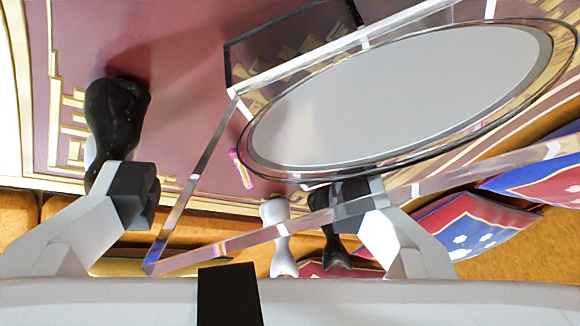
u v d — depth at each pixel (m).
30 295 0.070
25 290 0.070
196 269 0.934
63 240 0.091
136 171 0.108
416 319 0.071
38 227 0.090
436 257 0.092
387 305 0.073
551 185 0.734
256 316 0.066
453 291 0.077
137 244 0.933
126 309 0.068
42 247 0.085
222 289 0.072
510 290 0.078
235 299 0.070
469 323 0.071
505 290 0.078
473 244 0.958
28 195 0.759
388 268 0.109
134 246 0.941
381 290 0.076
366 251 1.043
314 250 1.164
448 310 0.073
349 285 0.076
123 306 0.069
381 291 0.076
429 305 0.074
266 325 0.068
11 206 0.733
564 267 0.988
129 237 0.894
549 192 0.761
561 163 0.689
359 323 0.070
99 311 0.068
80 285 0.072
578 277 0.966
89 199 0.098
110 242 0.108
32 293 0.070
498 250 1.133
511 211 0.940
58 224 0.091
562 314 0.075
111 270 0.842
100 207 0.098
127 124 0.271
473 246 0.971
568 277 0.980
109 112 0.268
